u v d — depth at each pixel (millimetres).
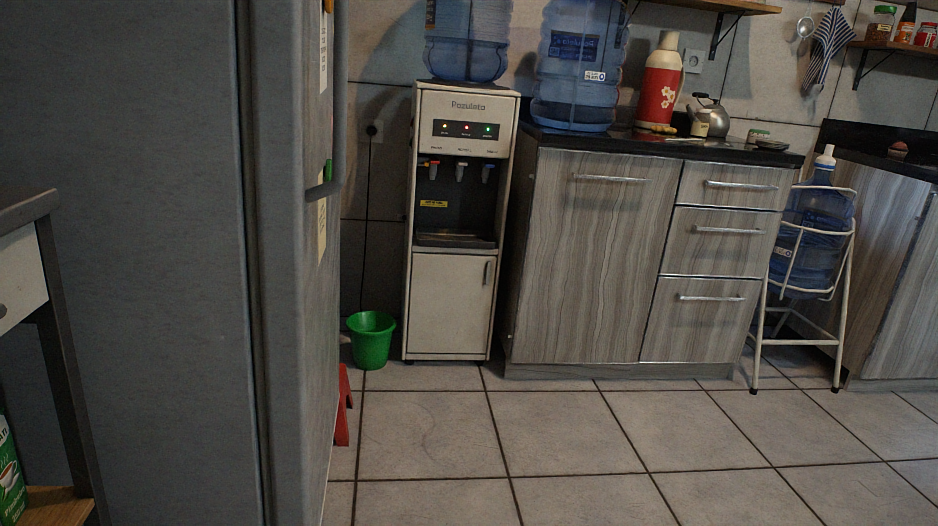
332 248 1046
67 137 579
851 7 2029
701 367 2000
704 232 1752
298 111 607
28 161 582
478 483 1415
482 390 1818
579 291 1768
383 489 1364
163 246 637
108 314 658
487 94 1607
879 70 2137
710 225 1745
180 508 777
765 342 1935
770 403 1898
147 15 548
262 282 672
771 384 2022
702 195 1703
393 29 1849
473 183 1820
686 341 1899
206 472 761
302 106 617
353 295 2184
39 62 549
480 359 1935
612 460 1547
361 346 1815
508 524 1296
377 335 1788
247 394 724
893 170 1854
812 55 2056
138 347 679
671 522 1345
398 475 1415
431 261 1769
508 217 1931
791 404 1903
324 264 917
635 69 2008
